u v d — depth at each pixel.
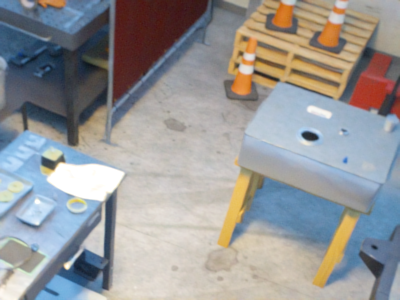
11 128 4.091
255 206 3.870
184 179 3.964
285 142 2.992
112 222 2.825
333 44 4.607
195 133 4.323
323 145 3.013
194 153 4.165
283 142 2.990
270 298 3.361
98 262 2.969
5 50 4.725
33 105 4.298
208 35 5.307
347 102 4.845
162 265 3.426
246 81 4.634
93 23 3.531
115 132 4.212
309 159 2.940
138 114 4.391
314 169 2.968
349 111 3.250
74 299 2.933
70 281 3.006
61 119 4.231
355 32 4.850
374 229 3.859
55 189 2.500
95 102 4.422
